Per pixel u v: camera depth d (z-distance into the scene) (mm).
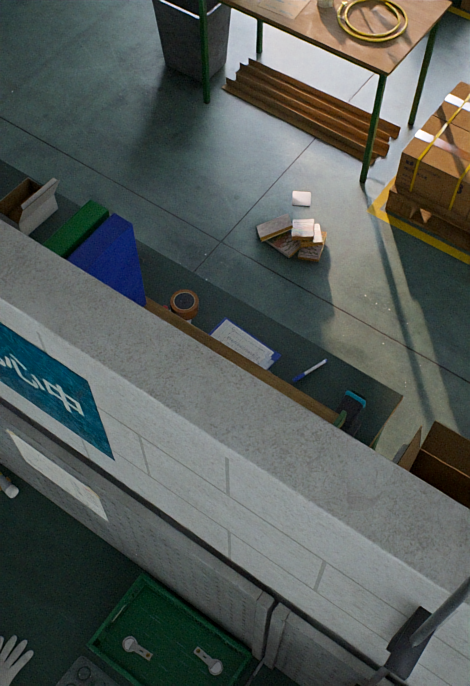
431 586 1072
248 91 4441
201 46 4106
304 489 1129
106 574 2306
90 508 2098
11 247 1349
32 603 2264
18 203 2983
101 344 1251
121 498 1773
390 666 1158
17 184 3041
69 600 2269
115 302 1292
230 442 1166
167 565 2035
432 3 3711
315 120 4357
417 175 3800
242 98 4445
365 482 1134
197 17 4096
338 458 1153
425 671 1439
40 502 2417
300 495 1125
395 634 1368
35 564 2321
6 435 2062
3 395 1889
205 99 4401
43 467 2072
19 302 1292
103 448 1667
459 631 1173
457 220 3817
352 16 3665
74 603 2264
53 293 1301
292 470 1143
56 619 2242
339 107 4408
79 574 2306
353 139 4284
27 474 2327
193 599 2177
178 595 2275
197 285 2800
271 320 2725
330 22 3644
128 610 2241
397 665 1150
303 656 1842
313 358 2649
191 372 1225
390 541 1090
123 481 1789
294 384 2599
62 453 1828
